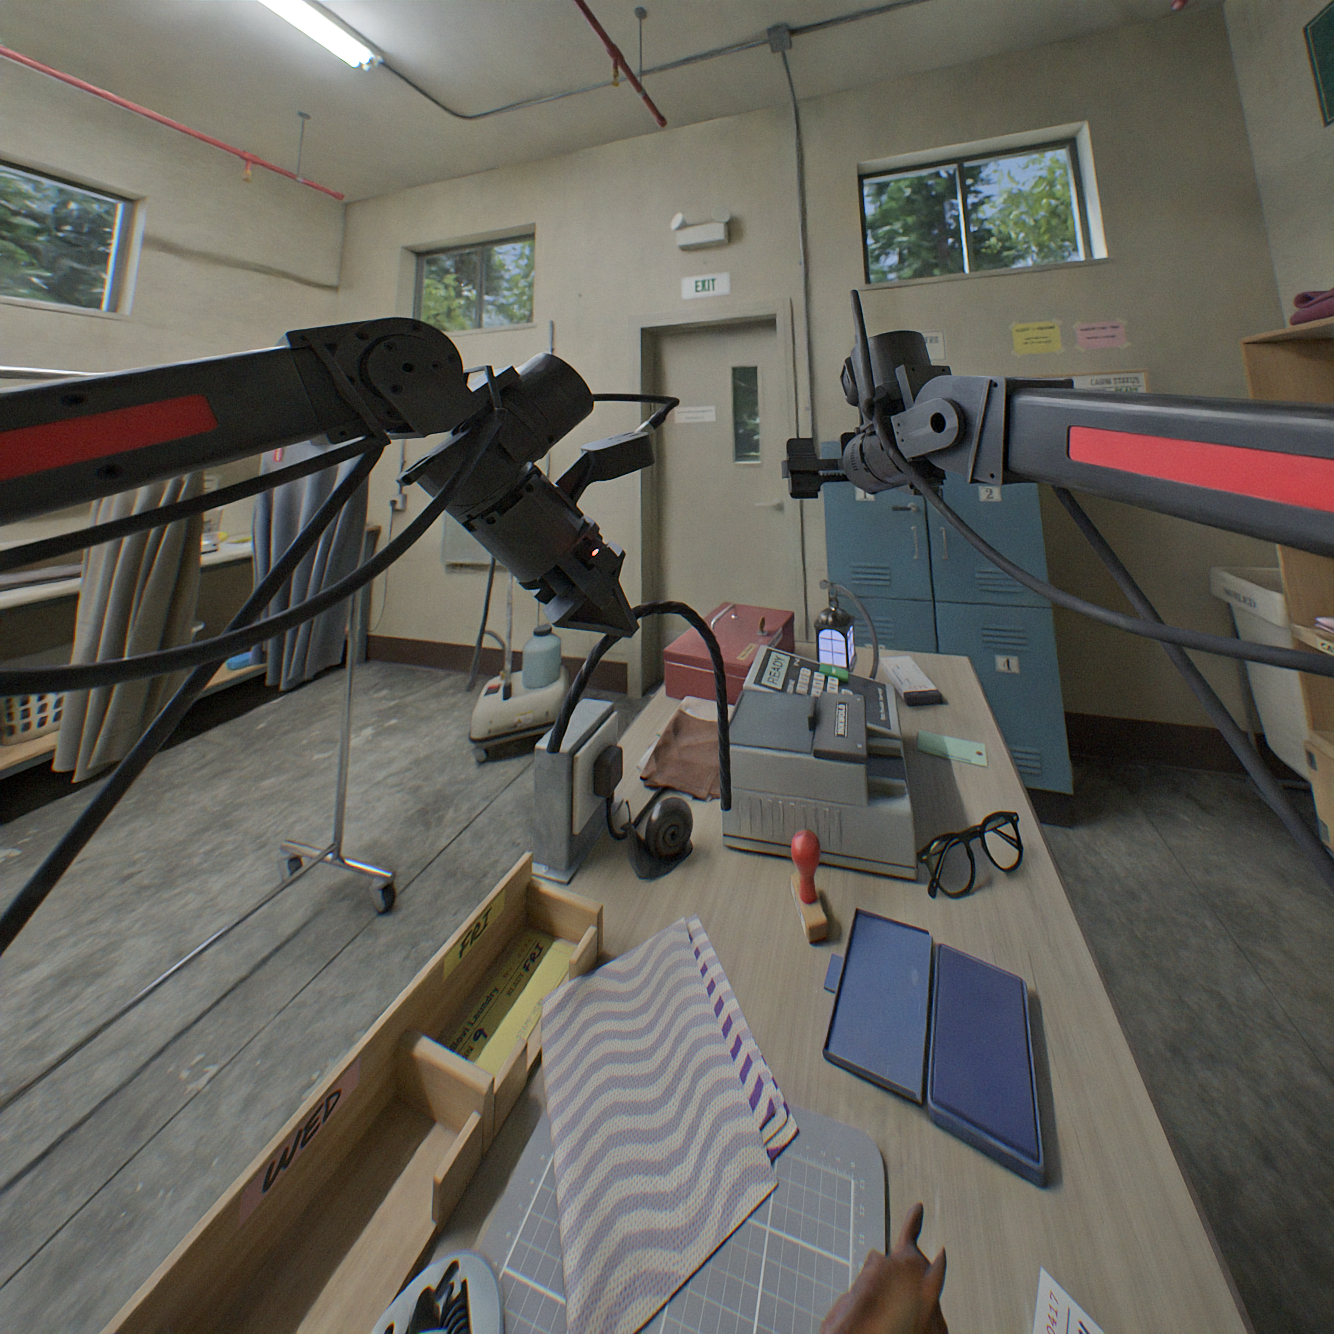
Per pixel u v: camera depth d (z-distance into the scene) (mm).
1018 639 1593
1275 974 1114
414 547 2902
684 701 778
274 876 1461
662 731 709
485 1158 304
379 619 2908
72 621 2175
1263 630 1586
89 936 1299
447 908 1342
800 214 2446
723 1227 272
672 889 479
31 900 151
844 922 441
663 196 2717
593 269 2789
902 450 305
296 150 2831
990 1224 272
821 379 2334
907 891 468
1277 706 1563
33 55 2093
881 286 2297
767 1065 341
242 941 1272
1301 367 1490
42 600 1777
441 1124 316
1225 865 1387
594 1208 277
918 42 2195
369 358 232
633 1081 332
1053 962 402
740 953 418
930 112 2348
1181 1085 935
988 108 2272
